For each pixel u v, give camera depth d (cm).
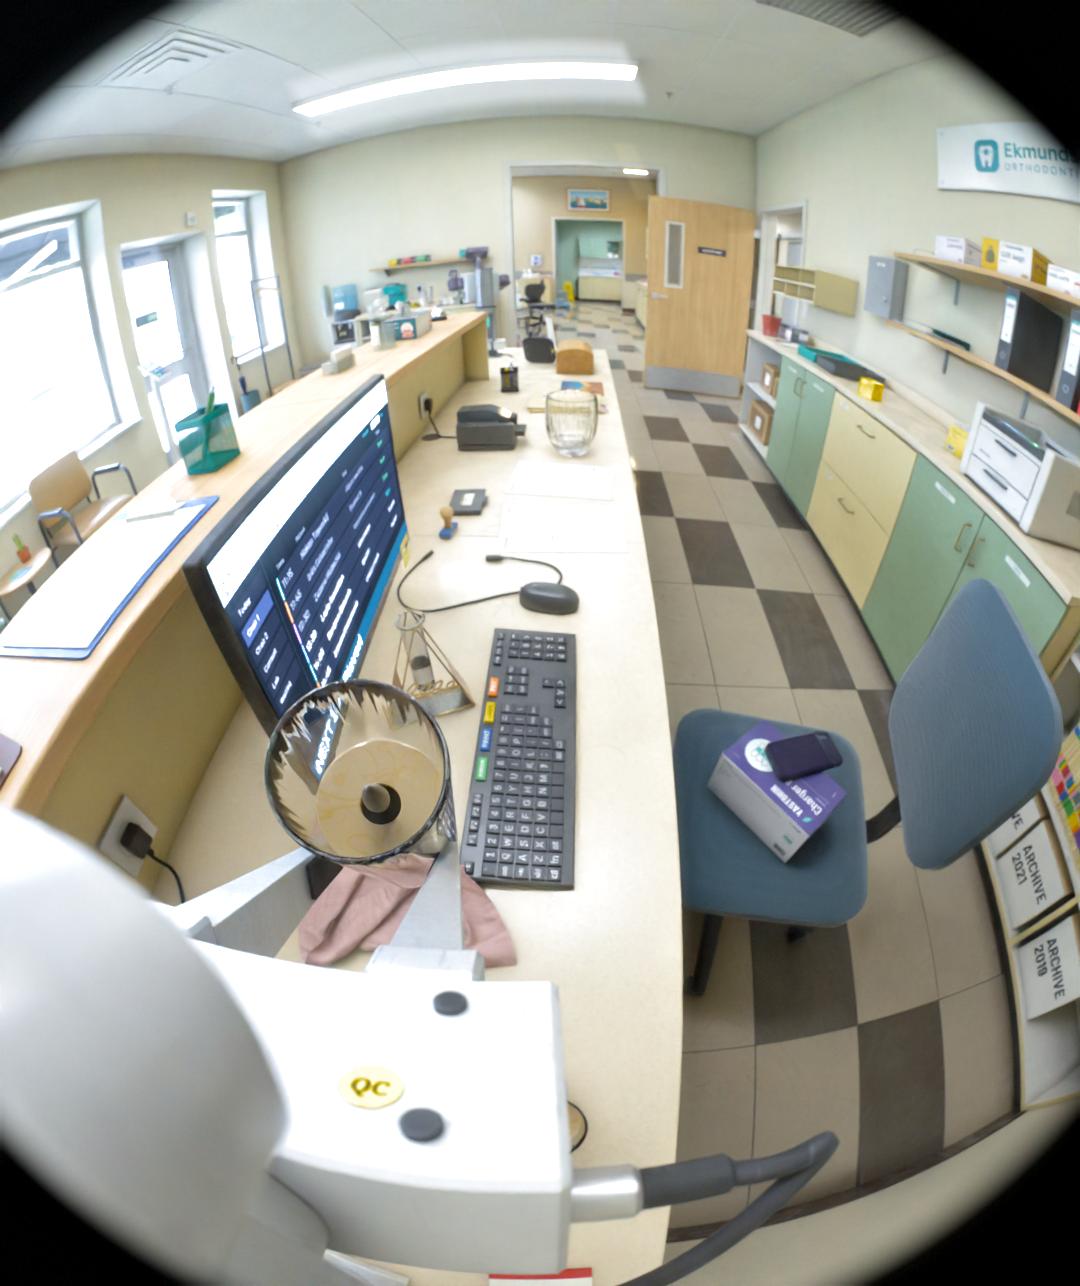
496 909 52.8
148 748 54.8
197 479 66.7
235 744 71.4
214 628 36.0
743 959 105.7
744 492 291.9
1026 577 89.1
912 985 88.1
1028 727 41.9
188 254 285.1
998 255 77.3
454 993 7.5
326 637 56.5
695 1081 82.9
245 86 132.3
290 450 47.5
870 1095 67.8
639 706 76.0
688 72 168.1
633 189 828.2
